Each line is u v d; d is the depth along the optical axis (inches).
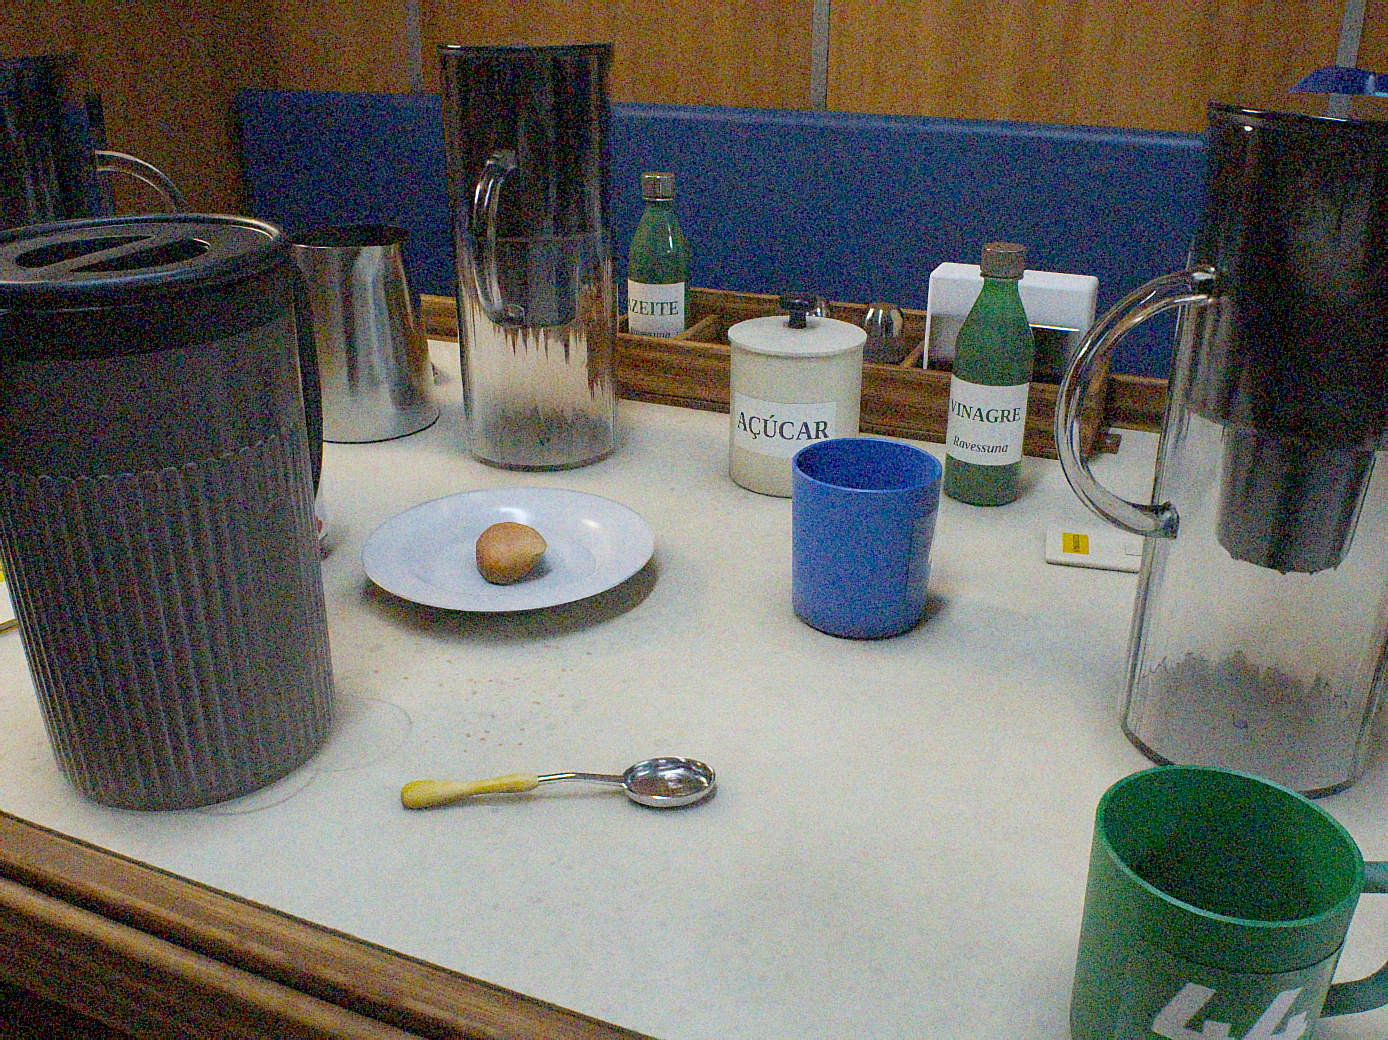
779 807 21.37
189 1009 18.42
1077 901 19.17
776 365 32.31
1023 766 22.46
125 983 18.87
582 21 65.20
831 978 17.71
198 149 73.08
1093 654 26.13
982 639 26.72
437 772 22.25
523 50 30.67
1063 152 56.73
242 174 76.76
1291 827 15.98
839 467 28.06
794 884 19.56
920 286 61.67
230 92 74.64
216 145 74.35
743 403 33.35
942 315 37.10
